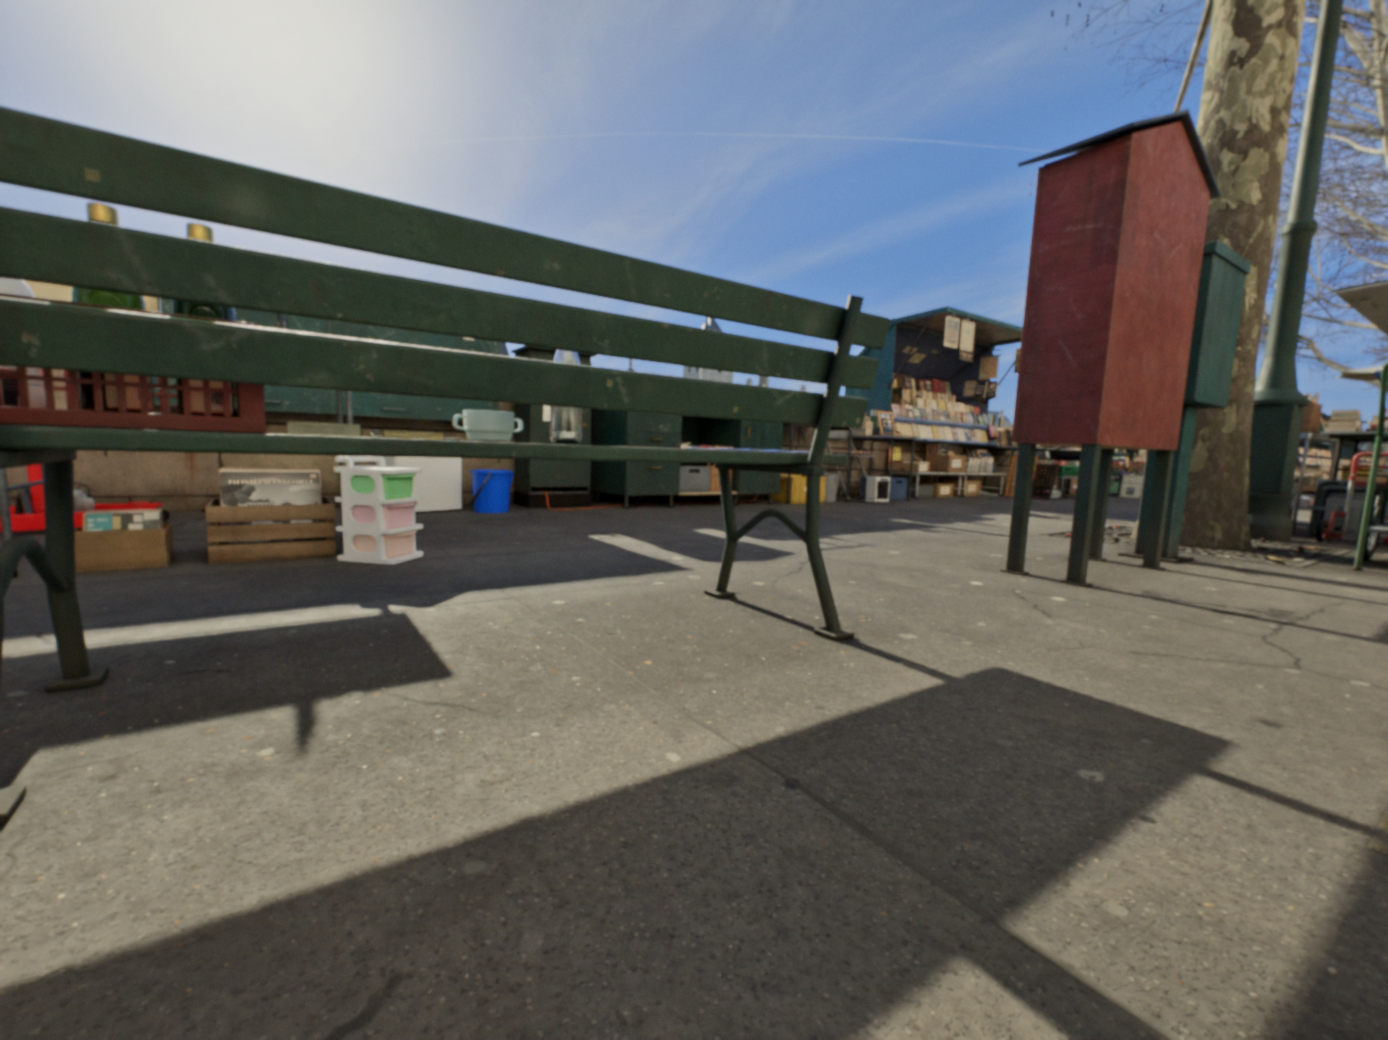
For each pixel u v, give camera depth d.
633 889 0.623
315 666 1.197
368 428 3.962
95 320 0.763
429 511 3.828
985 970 0.540
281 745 0.888
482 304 1.002
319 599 1.689
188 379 0.909
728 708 1.069
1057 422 2.276
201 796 0.756
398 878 0.627
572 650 1.342
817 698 1.126
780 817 0.755
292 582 1.873
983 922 0.595
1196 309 2.643
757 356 1.350
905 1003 0.504
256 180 0.797
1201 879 0.669
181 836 0.680
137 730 0.917
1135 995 0.519
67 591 1.017
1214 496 3.412
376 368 0.952
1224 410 3.367
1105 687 1.232
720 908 0.602
